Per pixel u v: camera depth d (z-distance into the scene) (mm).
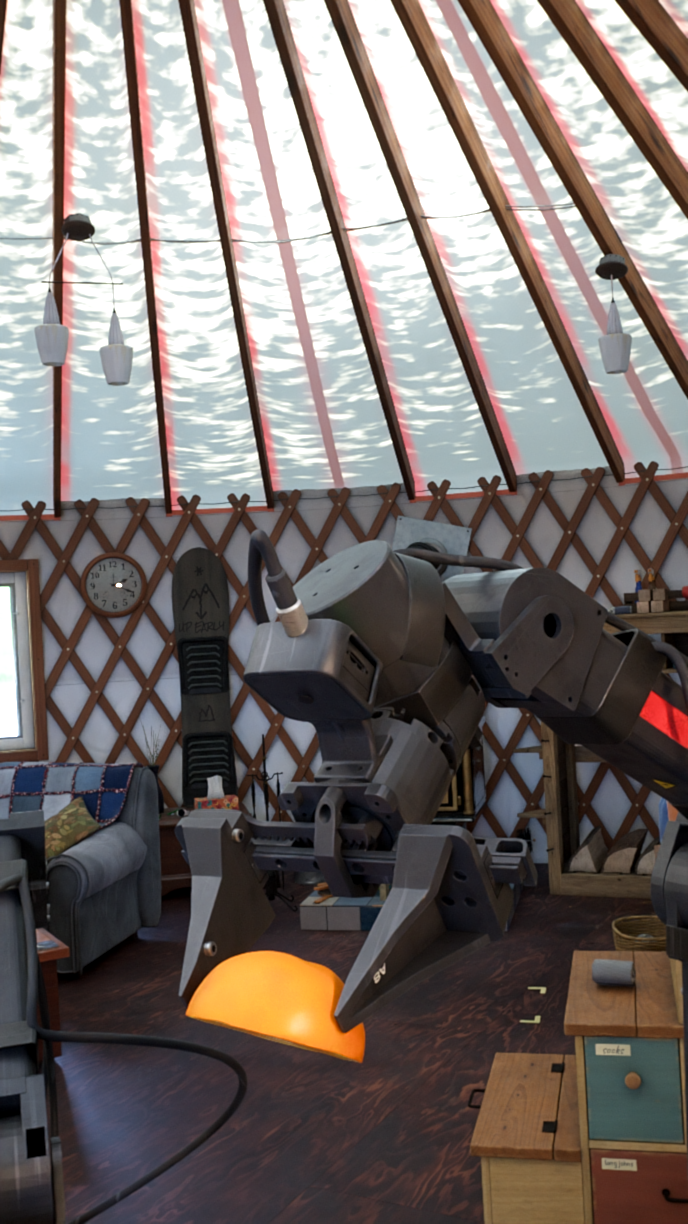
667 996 2783
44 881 831
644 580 6655
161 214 4890
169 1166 853
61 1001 4811
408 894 468
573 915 5723
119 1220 3000
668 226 4762
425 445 6654
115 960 5368
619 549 6750
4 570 6857
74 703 7025
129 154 4590
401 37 4079
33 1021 676
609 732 639
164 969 5185
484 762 7026
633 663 647
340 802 515
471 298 5388
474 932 495
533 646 591
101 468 6710
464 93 4293
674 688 668
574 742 671
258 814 7174
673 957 734
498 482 6949
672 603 6228
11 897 755
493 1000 4538
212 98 4376
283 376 6009
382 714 561
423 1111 3559
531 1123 2786
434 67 4065
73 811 5491
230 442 6571
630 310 5348
